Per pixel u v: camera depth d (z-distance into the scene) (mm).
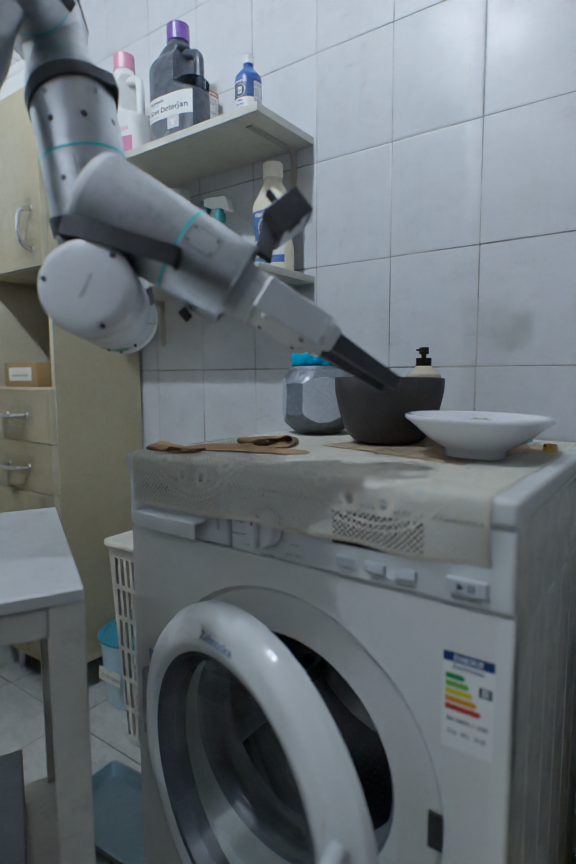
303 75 1328
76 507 1601
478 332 1137
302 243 1371
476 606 563
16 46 692
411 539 598
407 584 607
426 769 627
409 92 1178
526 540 565
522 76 1047
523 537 553
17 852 747
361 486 622
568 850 1008
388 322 1253
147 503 842
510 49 1055
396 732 647
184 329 1643
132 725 1428
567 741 912
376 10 1206
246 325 1500
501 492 566
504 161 1078
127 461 873
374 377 614
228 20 1447
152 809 927
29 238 1504
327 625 692
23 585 630
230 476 729
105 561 1694
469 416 887
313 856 544
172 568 844
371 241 1260
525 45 1039
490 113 1087
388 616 629
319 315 577
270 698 578
